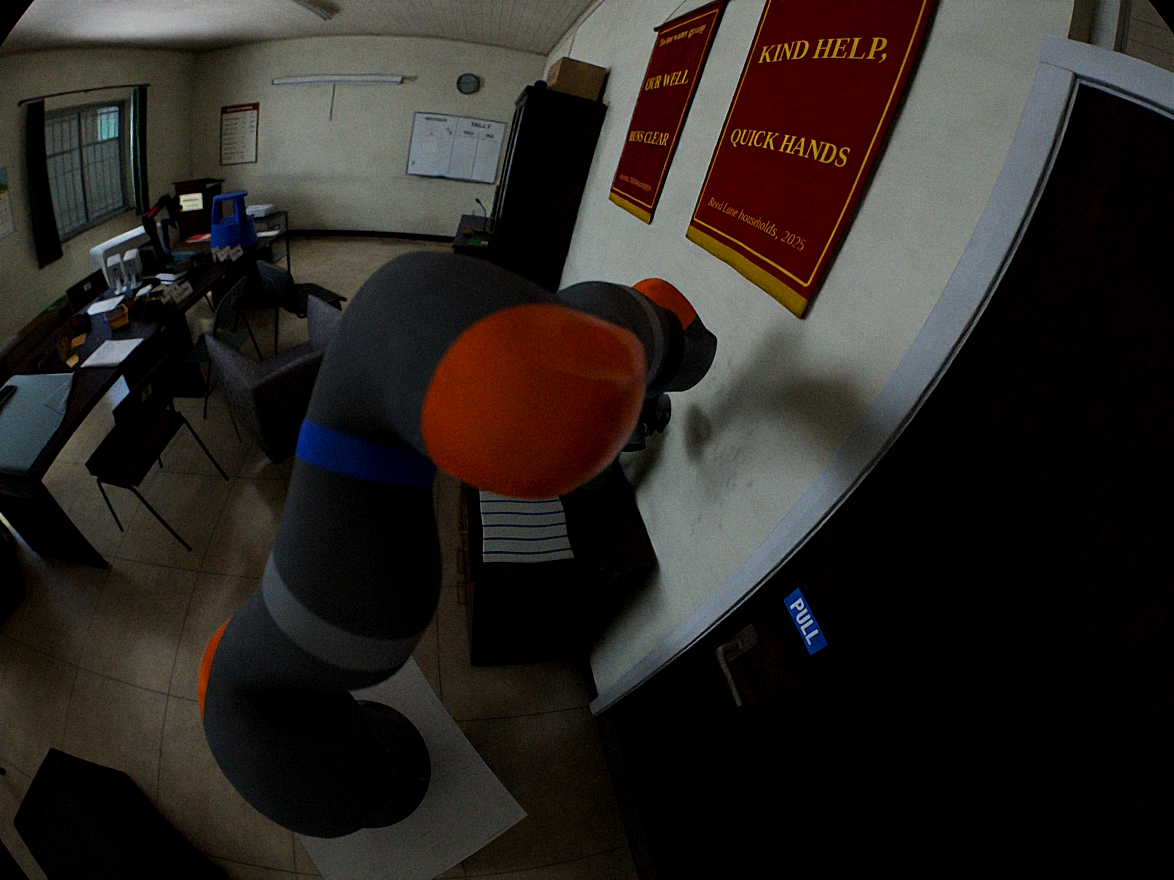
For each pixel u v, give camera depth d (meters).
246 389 1.231
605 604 1.146
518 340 0.190
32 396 0.637
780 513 0.635
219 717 0.197
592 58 1.818
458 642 1.470
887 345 0.444
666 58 0.948
